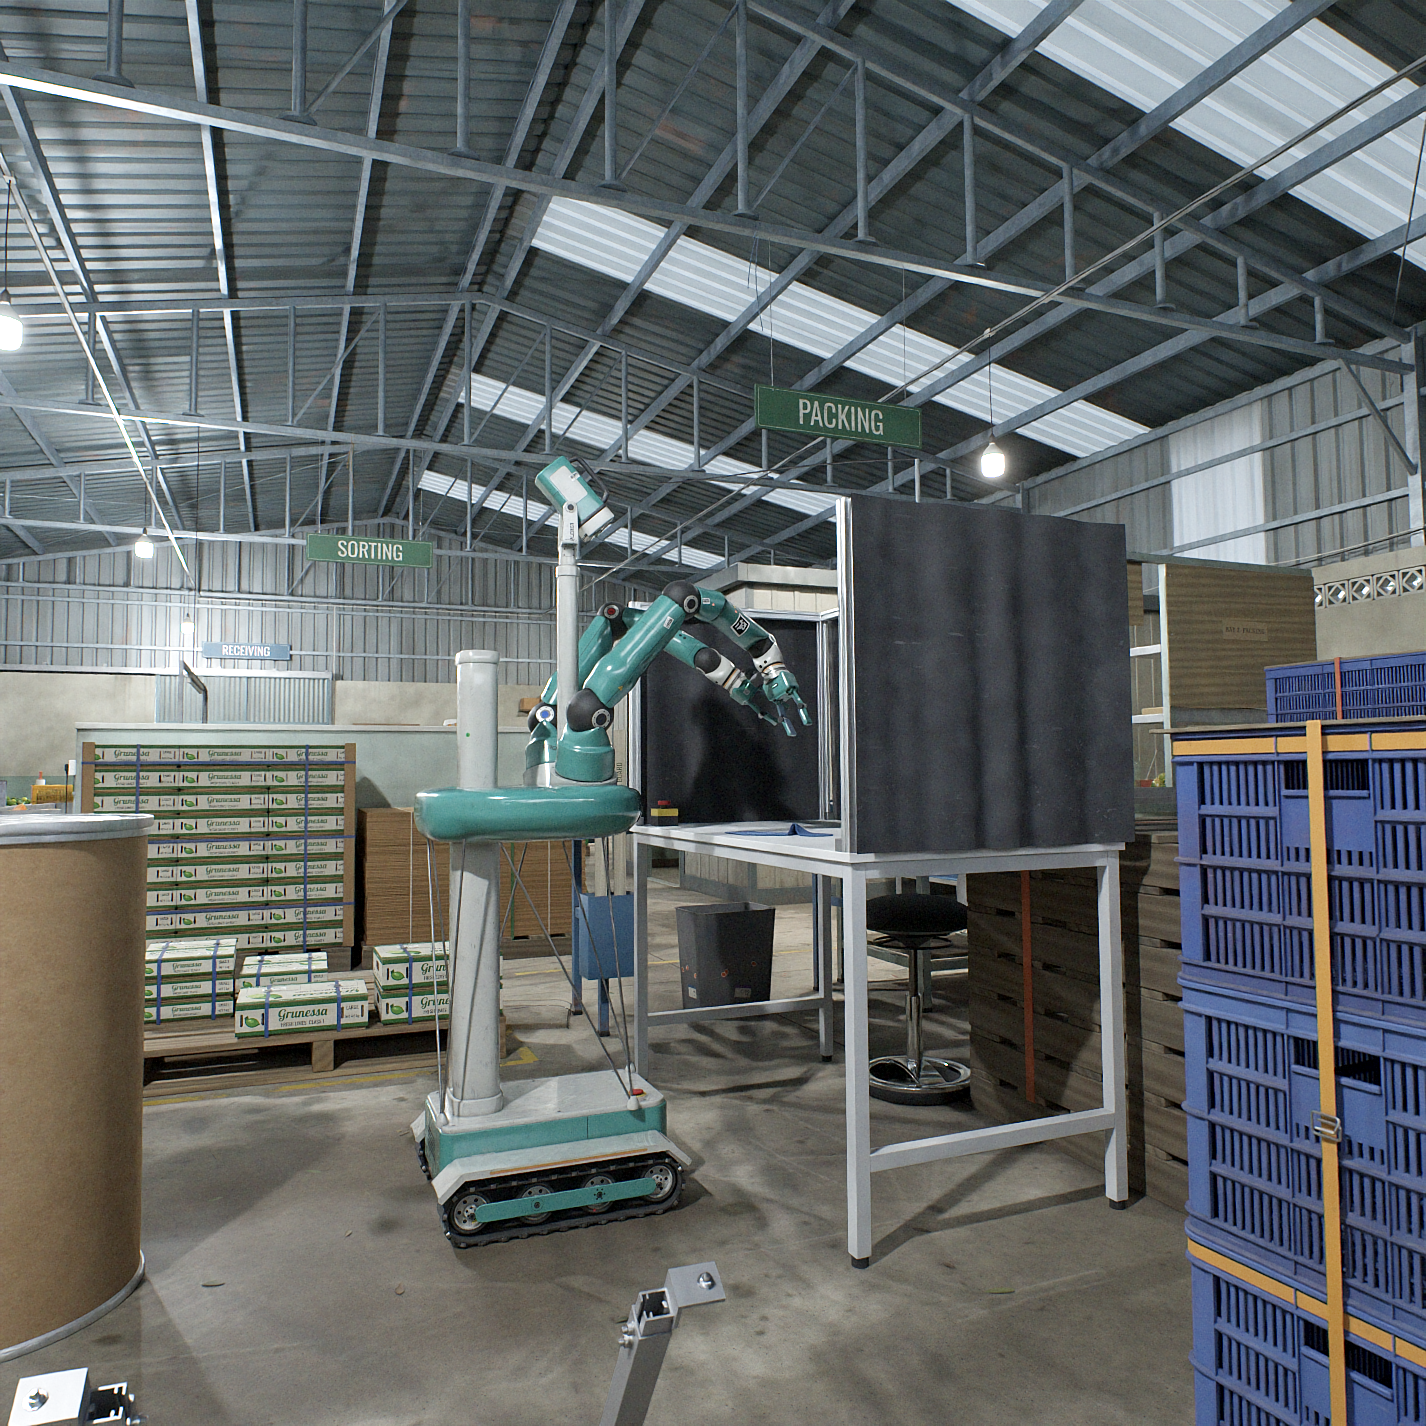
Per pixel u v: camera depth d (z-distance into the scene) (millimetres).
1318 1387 1094
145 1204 2390
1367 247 6977
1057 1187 2449
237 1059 3628
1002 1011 2913
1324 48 5583
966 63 6136
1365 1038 1056
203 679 16462
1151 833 2445
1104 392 9617
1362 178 6433
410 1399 1632
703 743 3492
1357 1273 1059
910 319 9014
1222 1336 1274
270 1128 2909
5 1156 1761
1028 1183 2475
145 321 9119
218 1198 2421
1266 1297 1143
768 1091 3217
